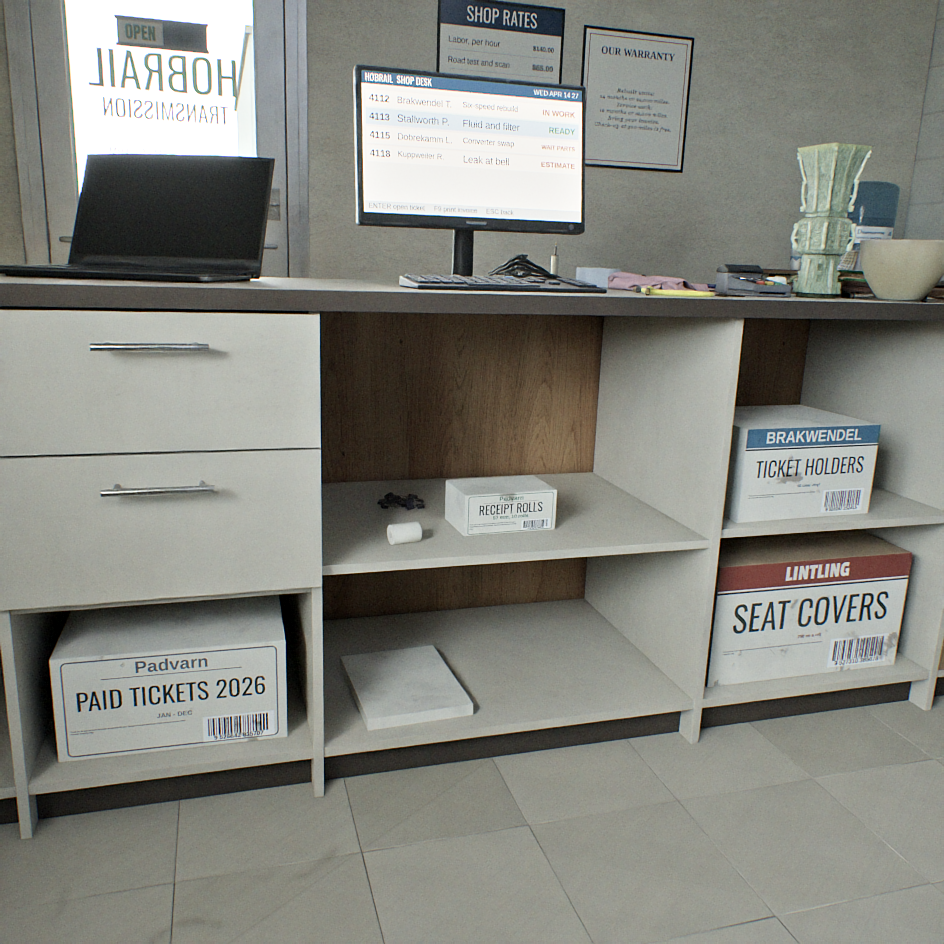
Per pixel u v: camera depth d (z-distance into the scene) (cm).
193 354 133.4
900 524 185.4
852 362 218.3
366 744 161.1
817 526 179.2
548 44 344.8
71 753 151.5
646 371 195.3
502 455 217.0
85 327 128.1
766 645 188.2
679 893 138.8
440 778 167.4
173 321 131.4
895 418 205.1
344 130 331.5
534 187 181.8
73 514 134.1
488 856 146.0
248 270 168.2
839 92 386.6
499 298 143.7
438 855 145.8
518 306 145.0
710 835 153.2
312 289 135.2
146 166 174.3
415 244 349.6
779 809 161.3
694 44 362.4
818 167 171.4
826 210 171.3
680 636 185.0
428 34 331.7
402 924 130.5
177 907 132.3
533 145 180.8
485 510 169.5
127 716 152.6
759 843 151.6
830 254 174.2
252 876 139.4
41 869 139.4
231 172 172.6
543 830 153.2
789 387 236.3
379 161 172.1
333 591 213.0
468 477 215.6
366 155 171.2
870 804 163.8
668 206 376.6
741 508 176.9
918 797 166.5
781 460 177.2
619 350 208.0
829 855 149.1
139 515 136.9
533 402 215.9
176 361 132.9
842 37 380.6
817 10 374.2
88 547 135.9
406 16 327.9
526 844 149.3
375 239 344.6
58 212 310.7
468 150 177.0
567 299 147.2
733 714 190.2
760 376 232.8
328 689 180.1
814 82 382.0
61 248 313.8
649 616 198.2
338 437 204.0
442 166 175.8
